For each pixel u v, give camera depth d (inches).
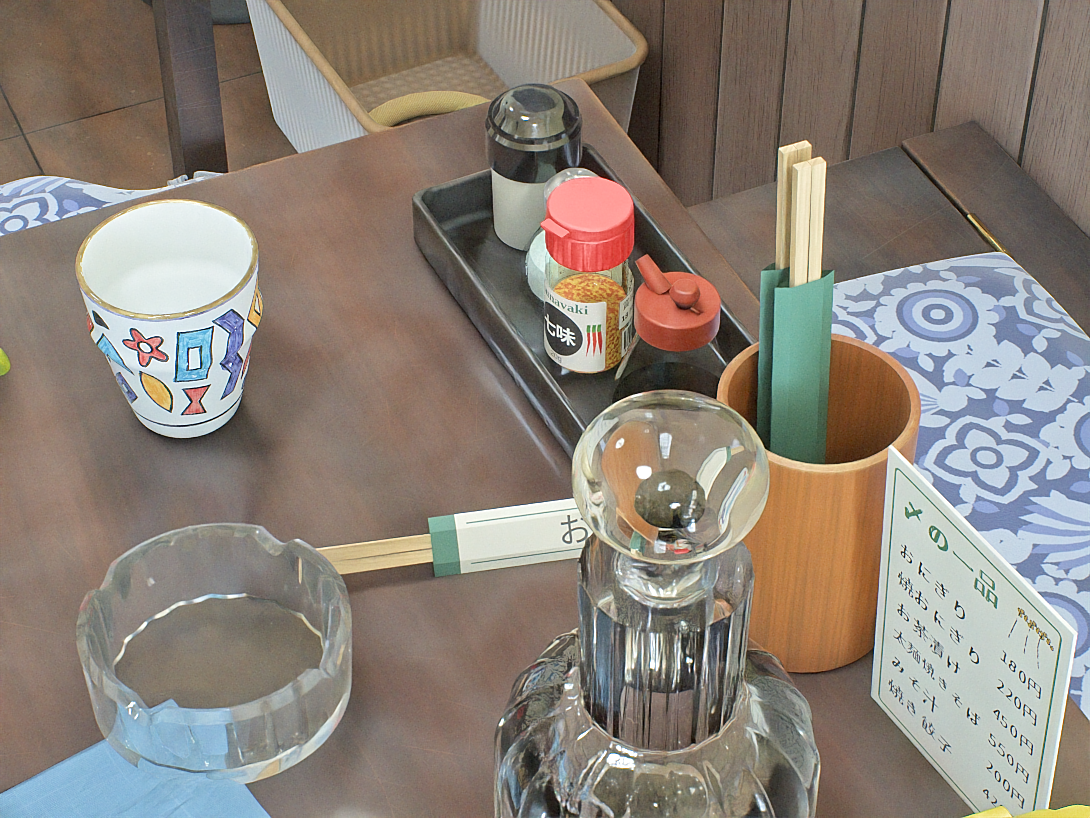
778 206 35.93
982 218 64.53
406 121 95.05
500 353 44.42
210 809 37.21
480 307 44.64
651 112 89.80
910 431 36.63
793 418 37.90
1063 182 64.49
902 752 38.17
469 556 40.82
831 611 38.29
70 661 39.55
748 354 37.90
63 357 44.88
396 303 45.97
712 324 41.10
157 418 42.59
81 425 43.57
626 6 89.01
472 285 44.66
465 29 97.84
